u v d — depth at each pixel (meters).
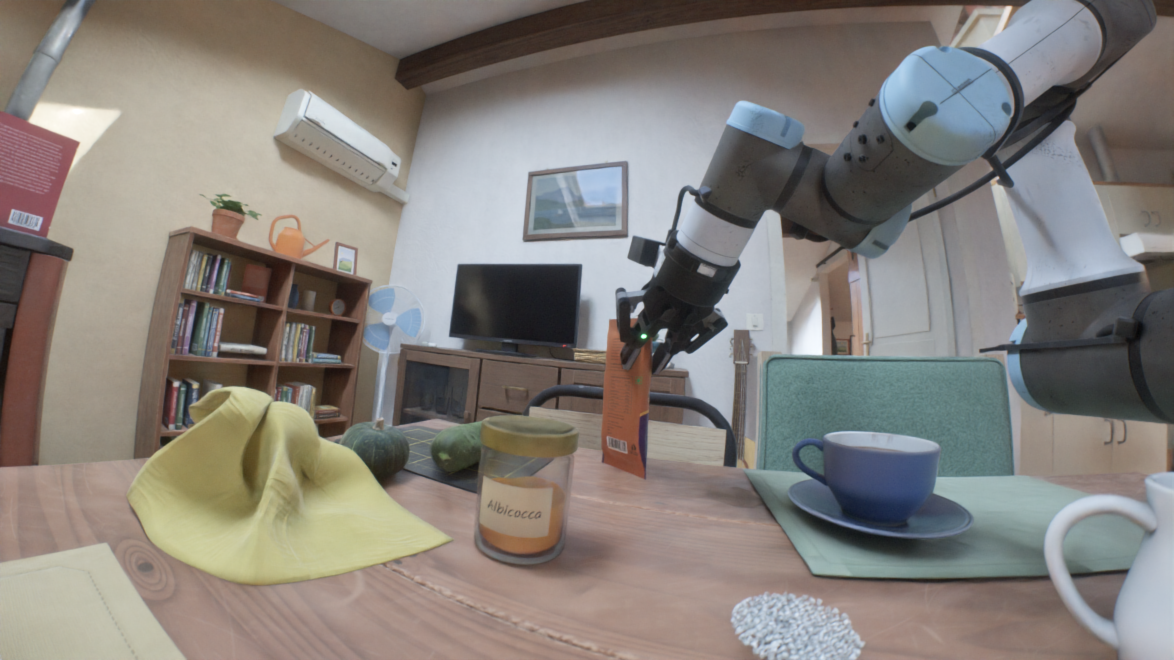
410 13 1.988
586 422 0.624
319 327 2.020
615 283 1.920
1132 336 0.098
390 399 2.368
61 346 0.917
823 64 1.650
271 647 0.108
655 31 2.063
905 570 0.158
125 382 1.118
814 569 0.181
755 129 0.251
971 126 0.110
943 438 0.379
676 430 0.554
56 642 0.066
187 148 1.341
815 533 0.229
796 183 0.246
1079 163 0.144
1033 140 0.162
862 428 0.436
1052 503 0.183
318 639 0.120
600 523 0.277
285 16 1.701
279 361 1.544
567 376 1.448
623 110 2.119
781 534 0.242
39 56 0.673
